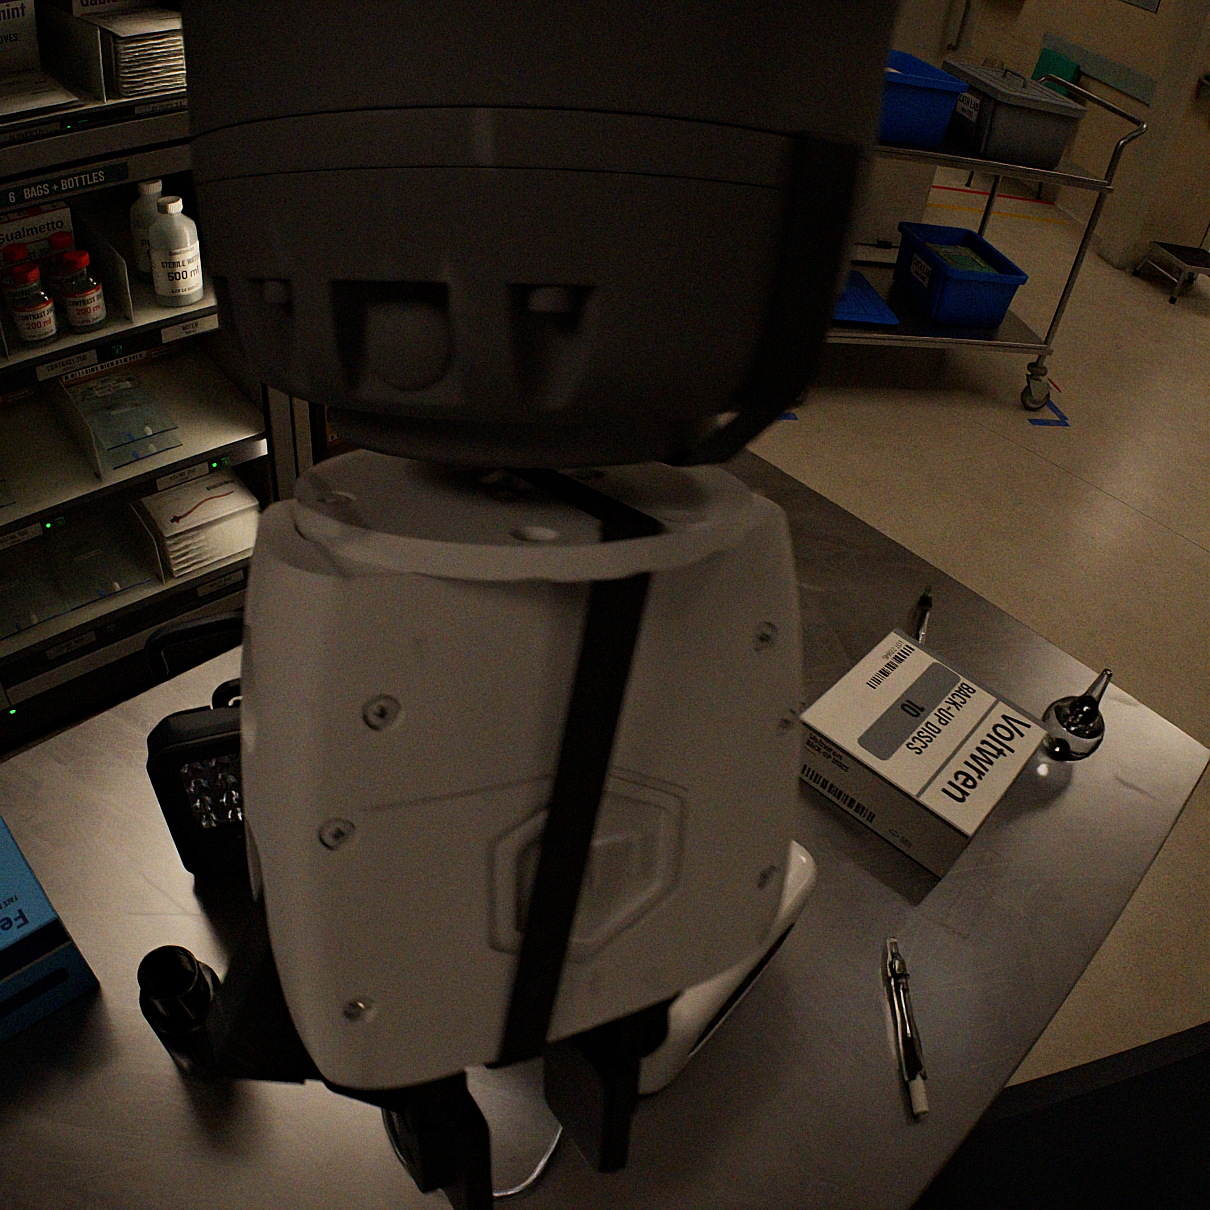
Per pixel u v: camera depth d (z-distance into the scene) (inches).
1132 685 82.54
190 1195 17.03
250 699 6.27
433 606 5.26
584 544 5.12
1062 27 190.72
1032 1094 52.71
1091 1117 51.36
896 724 26.78
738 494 6.29
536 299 4.22
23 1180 16.45
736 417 5.04
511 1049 6.47
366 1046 5.91
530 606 5.51
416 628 5.24
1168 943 61.94
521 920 6.20
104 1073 18.66
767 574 6.45
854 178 4.46
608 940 6.62
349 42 3.76
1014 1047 21.68
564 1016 6.67
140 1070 18.89
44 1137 17.26
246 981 6.34
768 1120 19.96
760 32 3.94
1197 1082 53.15
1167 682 83.38
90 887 22.11
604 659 5.46
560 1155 18.93
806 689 29.45
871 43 4.49
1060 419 119.82
